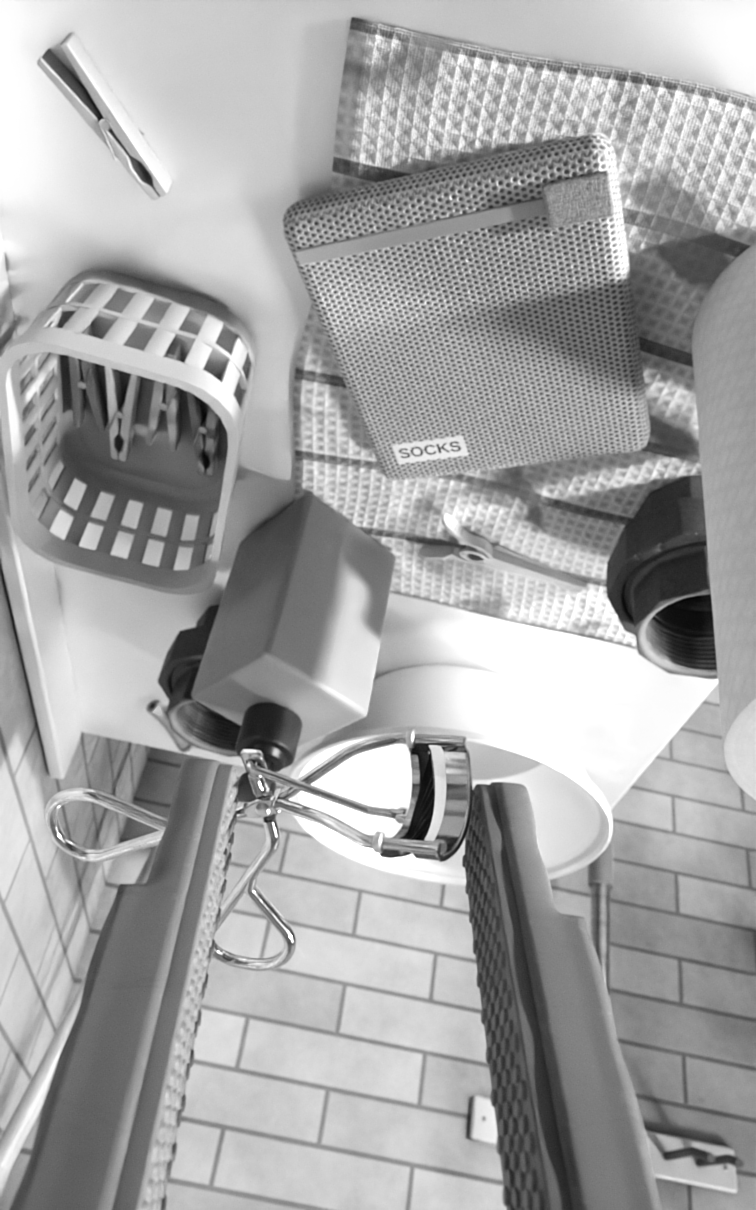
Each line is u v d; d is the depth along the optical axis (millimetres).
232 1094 1186
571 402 492
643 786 1536
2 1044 936
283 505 622
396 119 416
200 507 618
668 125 401
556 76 392
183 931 164
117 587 719
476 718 674
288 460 589
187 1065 162
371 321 472
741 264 434
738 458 376
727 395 402
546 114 405
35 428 543
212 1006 1242
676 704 728
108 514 604
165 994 152
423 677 720
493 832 195
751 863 1486
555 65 389
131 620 751
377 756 846
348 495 601
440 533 618
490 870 188
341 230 436
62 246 494
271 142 435
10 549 619
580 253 427
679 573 509
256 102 422
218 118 430
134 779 1357
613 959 1362
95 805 1127
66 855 1033
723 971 1378
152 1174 133
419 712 680
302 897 1344
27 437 593
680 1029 1320
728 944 1403
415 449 532
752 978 1378
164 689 712
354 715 561
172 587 584
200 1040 1216
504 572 637
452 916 1362
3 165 464
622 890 1426
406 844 190
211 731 724
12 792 784
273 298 500
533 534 605
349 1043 1242
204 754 907
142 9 399
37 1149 128
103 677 825
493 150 420
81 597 737
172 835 185
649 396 510
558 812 796
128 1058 141
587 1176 131
